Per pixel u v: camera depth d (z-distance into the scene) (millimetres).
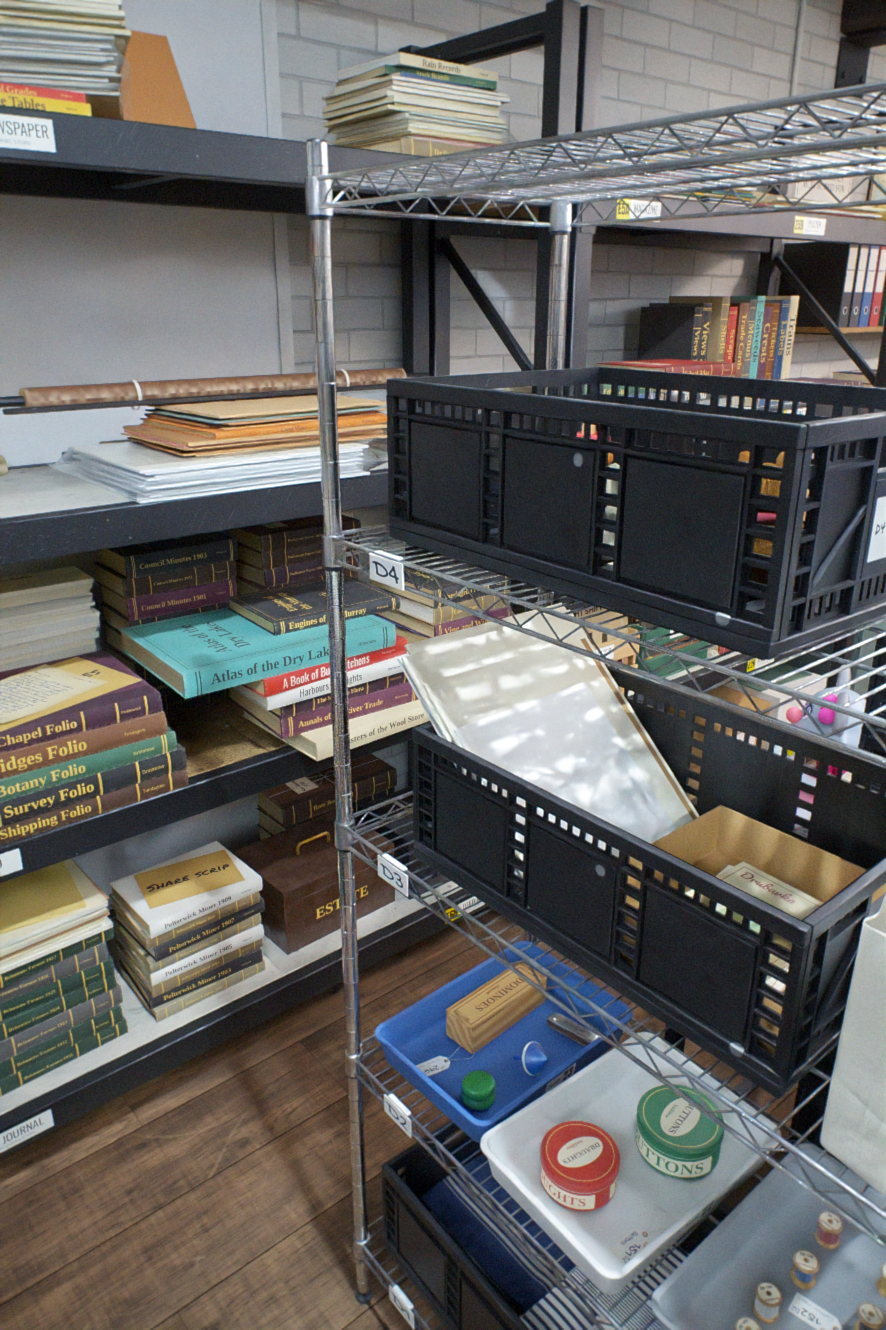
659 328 3269
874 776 1189
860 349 4460
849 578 890
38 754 1792
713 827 1339
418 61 2025
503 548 1081
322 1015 2545
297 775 2198
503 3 2706
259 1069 2366
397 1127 2202
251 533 2425
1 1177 2074
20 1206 2009
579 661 1449
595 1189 1313
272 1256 1906
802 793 3316
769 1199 1318
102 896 2078
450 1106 1456
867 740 1595
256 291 2467
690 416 837
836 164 983
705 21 3234
